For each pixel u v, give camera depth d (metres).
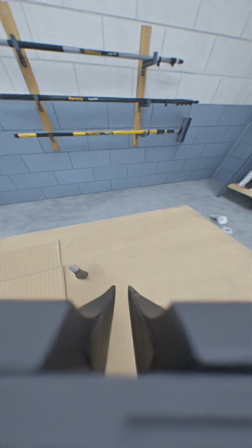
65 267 0.290
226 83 1.323
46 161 1.433
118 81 1.095
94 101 1.068
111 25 0.874
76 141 1.360
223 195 1.969
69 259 0.305
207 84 1.286
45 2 0.754
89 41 0.900
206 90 1.323
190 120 1.376
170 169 2.022
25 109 1.073
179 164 1.993
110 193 1.967
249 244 1.270
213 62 1.168
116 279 0.272
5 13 0.737
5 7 0.725
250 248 1.235
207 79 1.254
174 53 1.057
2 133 1.150
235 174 1.612
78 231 0.373
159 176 2.073
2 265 0.285
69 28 0.840
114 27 0.884
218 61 1.172
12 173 1.433
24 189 1.618
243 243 1.279
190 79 1.218
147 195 1.938
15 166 1.386
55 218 1.520
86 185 1.825
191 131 1.625
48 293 0.244
